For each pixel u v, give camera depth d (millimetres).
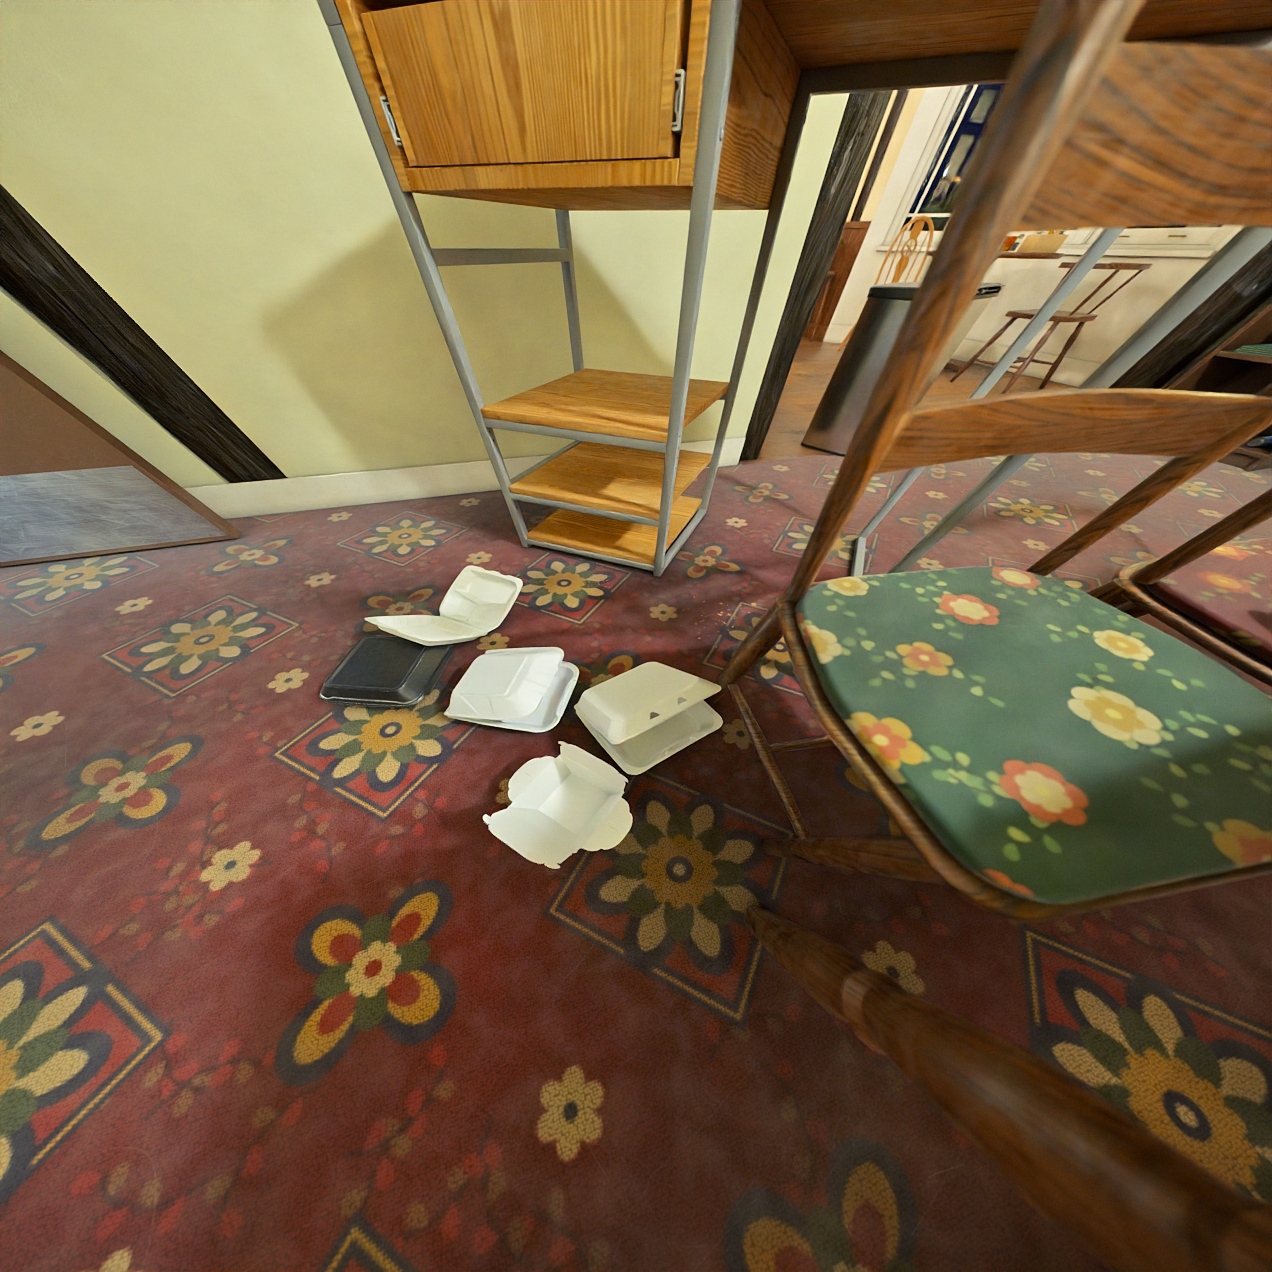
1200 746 283
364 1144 395
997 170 154
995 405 253
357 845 590
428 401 1119
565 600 1000
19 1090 417
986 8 405
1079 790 259
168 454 1069
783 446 1791
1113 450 308
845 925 528
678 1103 417
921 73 520
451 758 691
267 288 840
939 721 295
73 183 671
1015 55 489
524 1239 359
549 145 429
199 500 1075
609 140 411
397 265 859
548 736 724
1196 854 232
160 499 1012
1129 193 175
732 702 783
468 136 444
